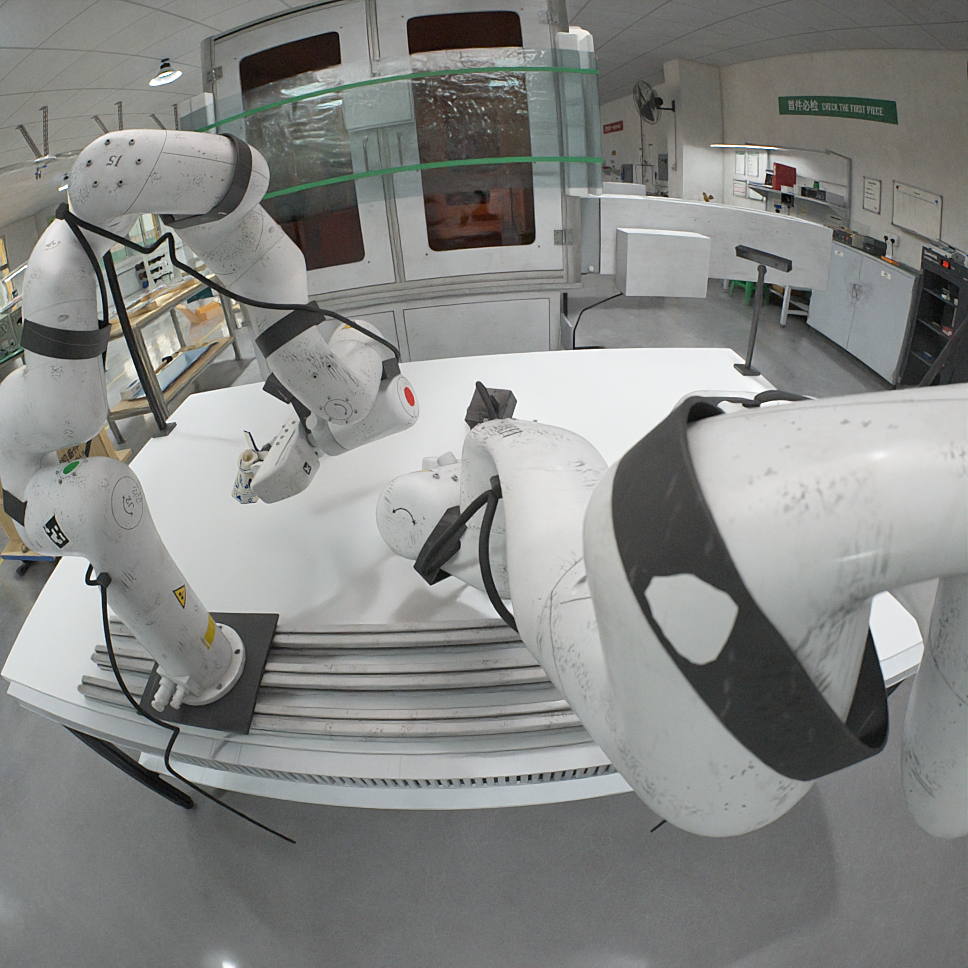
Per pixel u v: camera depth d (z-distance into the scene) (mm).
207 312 5143
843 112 2190
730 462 92
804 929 499
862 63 1546
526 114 1116
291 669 518
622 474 115
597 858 833
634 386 1098
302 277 430
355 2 818
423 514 374
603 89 6519
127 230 319
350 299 1458
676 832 850
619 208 1368
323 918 718
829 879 592
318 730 454
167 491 898
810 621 74
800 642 77
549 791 805
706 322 3574
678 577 88
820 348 3153
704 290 1422
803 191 3040
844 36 1381
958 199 1391
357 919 726
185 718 448
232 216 333
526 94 1073
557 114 1061
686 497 89
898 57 1096
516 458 273
